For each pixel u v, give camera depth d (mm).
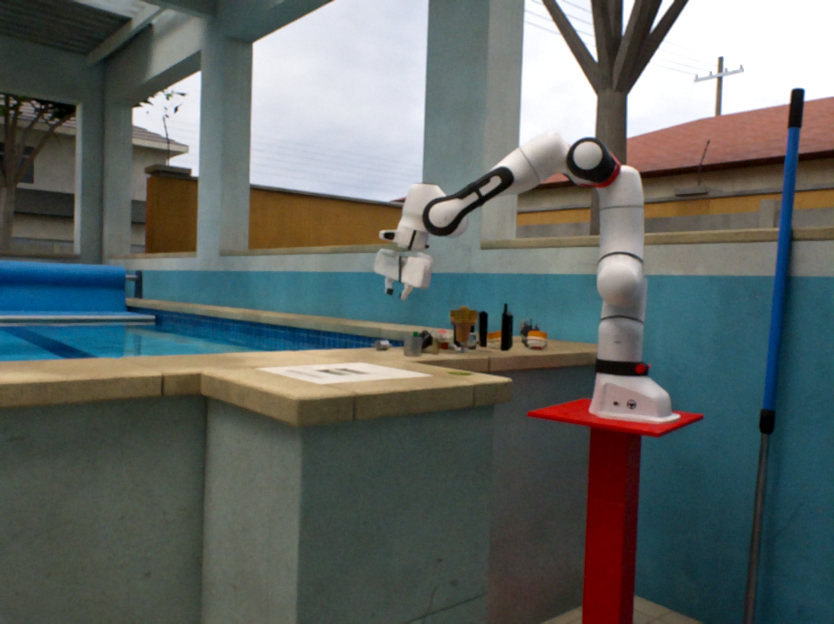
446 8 3150
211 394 1354
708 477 2209
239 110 5007
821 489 1958
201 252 5202
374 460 1245
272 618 1218
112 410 1318
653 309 2357
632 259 1722
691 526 2251
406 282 1906
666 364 2320
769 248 2068
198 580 1445
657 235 2343
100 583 1319
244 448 1301
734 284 2147
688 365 2261
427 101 3248
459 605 1403
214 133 5034
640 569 2392
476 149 3002
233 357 1653
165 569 1399
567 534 2244
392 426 1268
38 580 1250
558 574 2224
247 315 4035
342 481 1203
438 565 1360
